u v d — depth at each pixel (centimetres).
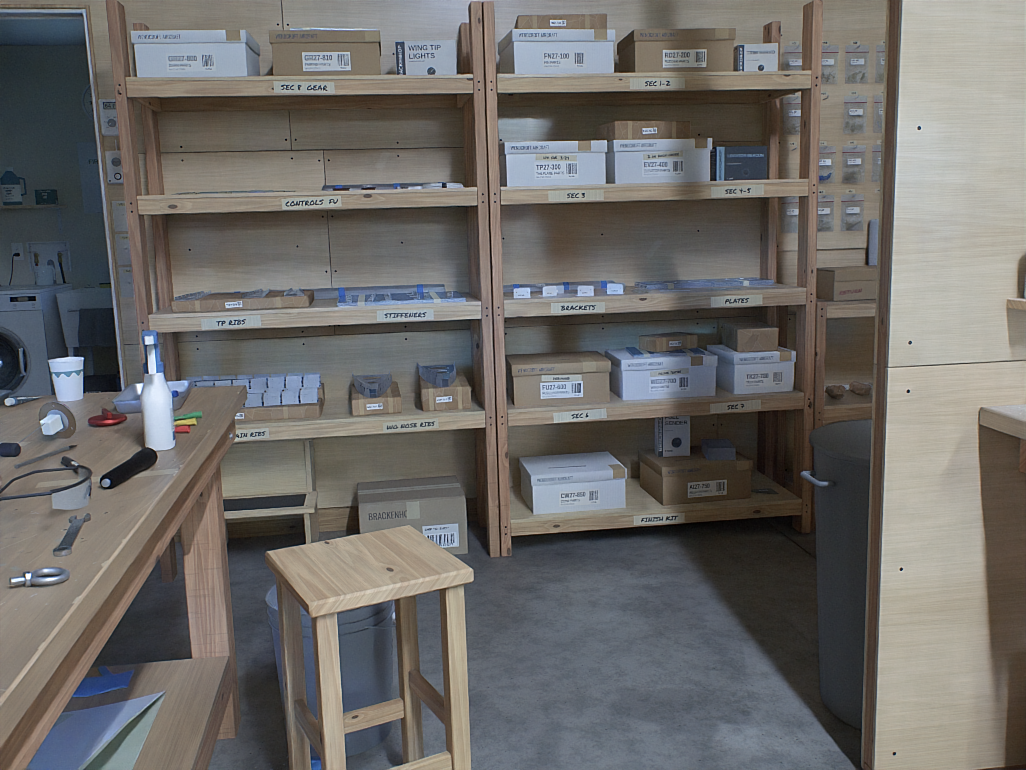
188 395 230.7
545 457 392.5
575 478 368.6
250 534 396.5
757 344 373.8
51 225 659.9
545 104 382.5
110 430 193.4
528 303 350.6
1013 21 188.8
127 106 320.9
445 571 183.4
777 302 363.8
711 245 404.0
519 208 390.3
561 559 360.2
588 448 410.9
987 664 211.8
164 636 303.3
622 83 342.4
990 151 192.5
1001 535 207.0
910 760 213.0
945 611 208.2
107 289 660.2
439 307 346.3
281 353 386.4
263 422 346.3
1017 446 204.1
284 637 197.1
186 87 322.5
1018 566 208.8
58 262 659.7
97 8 356.5
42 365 603.4
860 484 223.7
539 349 400.9
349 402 379.6
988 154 192.5
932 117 189.6
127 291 373.7
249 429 343.9
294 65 330.9
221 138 369.9
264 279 380.7
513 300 349.5
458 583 183.6
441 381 357.1
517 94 380.3
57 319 625.9
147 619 316.9
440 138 381.4
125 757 190.8
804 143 359.9
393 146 379.4
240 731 245.1
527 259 394.1
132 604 329.9
